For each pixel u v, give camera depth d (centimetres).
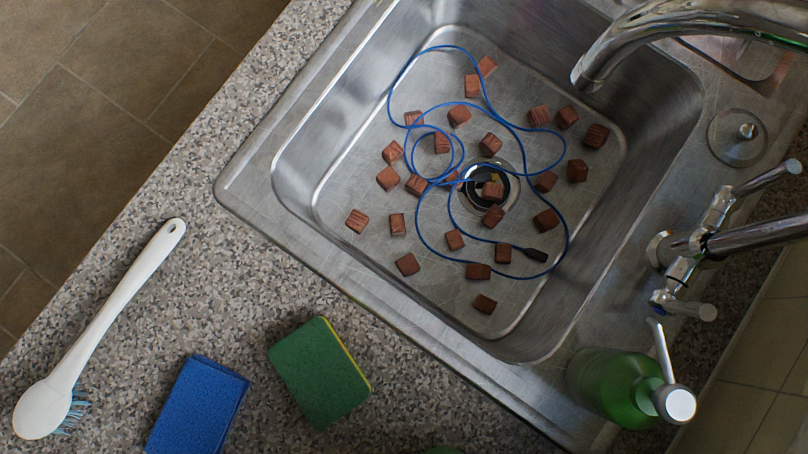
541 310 69.0
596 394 47.5
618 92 73.0
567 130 78.9
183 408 53.9
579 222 76.6
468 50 80.9
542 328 64.3
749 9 26.2
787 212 59.8
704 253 52.3
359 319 57.4
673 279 52.8
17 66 158.1
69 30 160.2
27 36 159.7
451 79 80.1
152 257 56.3
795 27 25.3
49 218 150.7
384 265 75.4
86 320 57.1
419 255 75.6
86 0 161.8
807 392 43.9
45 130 154.9
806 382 44.6
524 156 77.8
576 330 57.2
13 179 152.4
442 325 57.1
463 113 77.0
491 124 79.0
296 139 61.9
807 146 61.1
